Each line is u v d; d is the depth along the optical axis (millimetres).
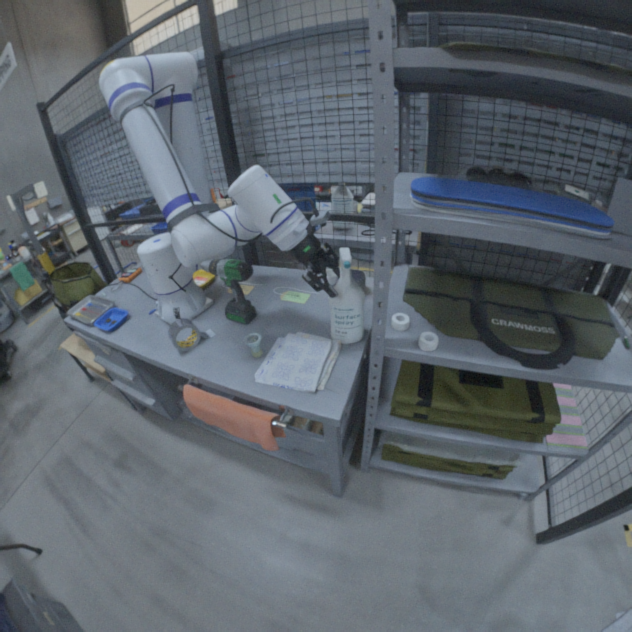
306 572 880
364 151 928
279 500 1146
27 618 424
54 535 890
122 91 499
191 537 994
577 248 376
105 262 1924
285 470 1269
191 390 722
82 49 3397
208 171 1185
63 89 992
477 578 759
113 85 494
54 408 1582
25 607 450
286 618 731
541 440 742
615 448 1006
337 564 900
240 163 1112
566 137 621
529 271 946
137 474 1237
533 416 702
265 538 1003
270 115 940
